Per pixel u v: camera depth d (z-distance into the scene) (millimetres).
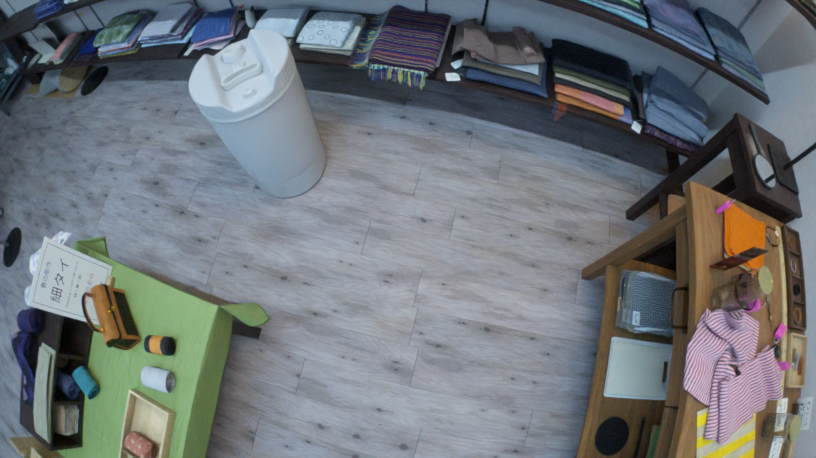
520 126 1645
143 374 782
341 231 1462
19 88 2020
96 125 1715
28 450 569
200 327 891
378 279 1397
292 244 1443
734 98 1045
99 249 1076
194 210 1496
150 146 1631
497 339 1318
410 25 1271
